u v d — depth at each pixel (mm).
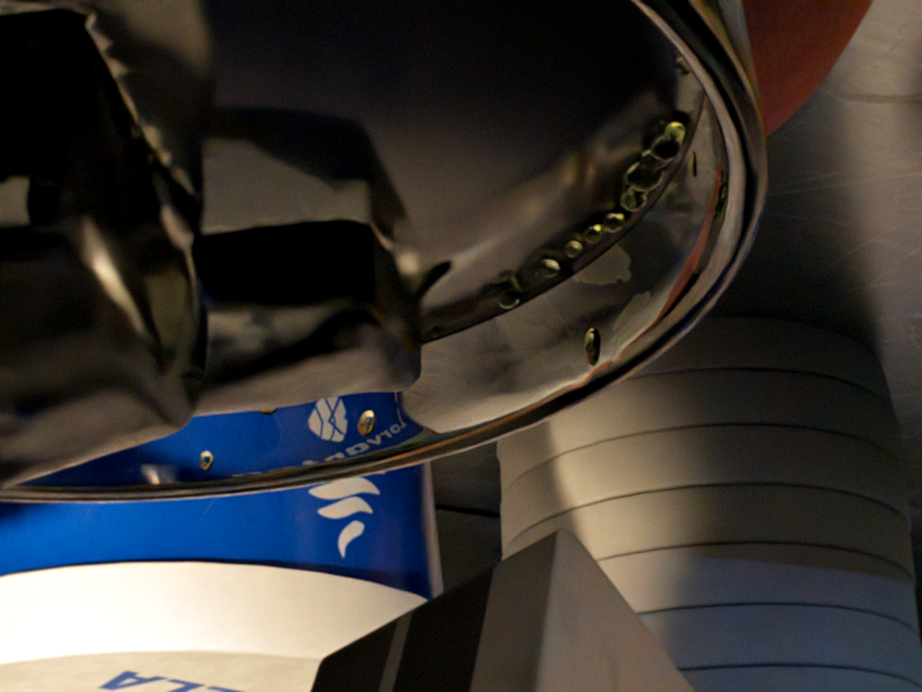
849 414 442
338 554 302
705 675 409
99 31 108
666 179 124
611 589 79
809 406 437
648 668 78
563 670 70
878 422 450
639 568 422
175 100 115
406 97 116
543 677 68
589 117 119
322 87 114
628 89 116
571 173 125
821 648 414
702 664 410
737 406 432
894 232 407
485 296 141
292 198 127
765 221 400
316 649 288
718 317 443
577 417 444
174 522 294
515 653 70
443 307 143
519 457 459
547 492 445
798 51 208
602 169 125
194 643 281
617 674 75
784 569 419
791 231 405
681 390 435
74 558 292
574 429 444
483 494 549
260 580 288
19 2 105
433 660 74
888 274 425
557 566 75
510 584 76
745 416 431
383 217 130
